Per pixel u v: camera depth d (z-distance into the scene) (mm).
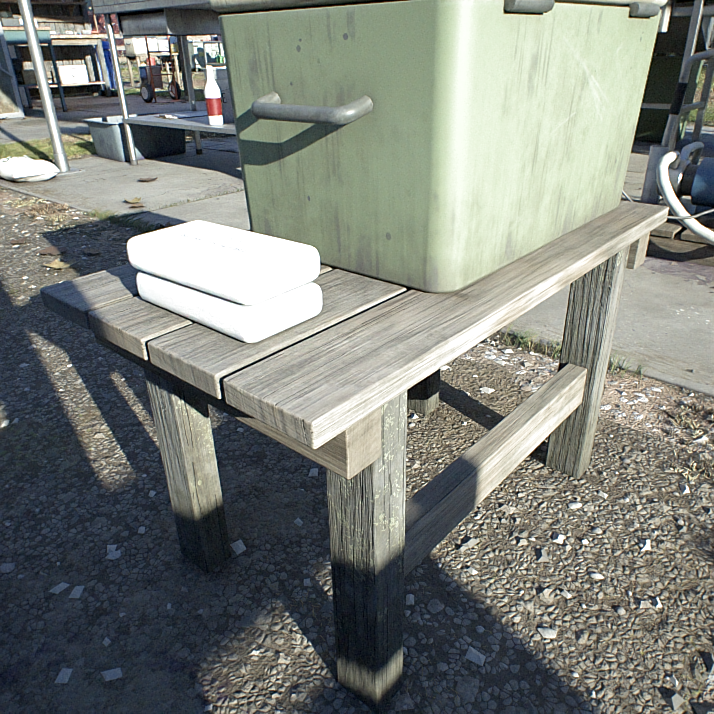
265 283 477
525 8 499
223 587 802
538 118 594
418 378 471
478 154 532
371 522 526
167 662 706
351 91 548
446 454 1050
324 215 632
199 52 18748
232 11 616
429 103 501
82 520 923
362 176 578
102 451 1082
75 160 4007
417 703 655
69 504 957
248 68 623
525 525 892
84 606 780
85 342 1490
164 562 844
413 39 488
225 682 682
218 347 490
